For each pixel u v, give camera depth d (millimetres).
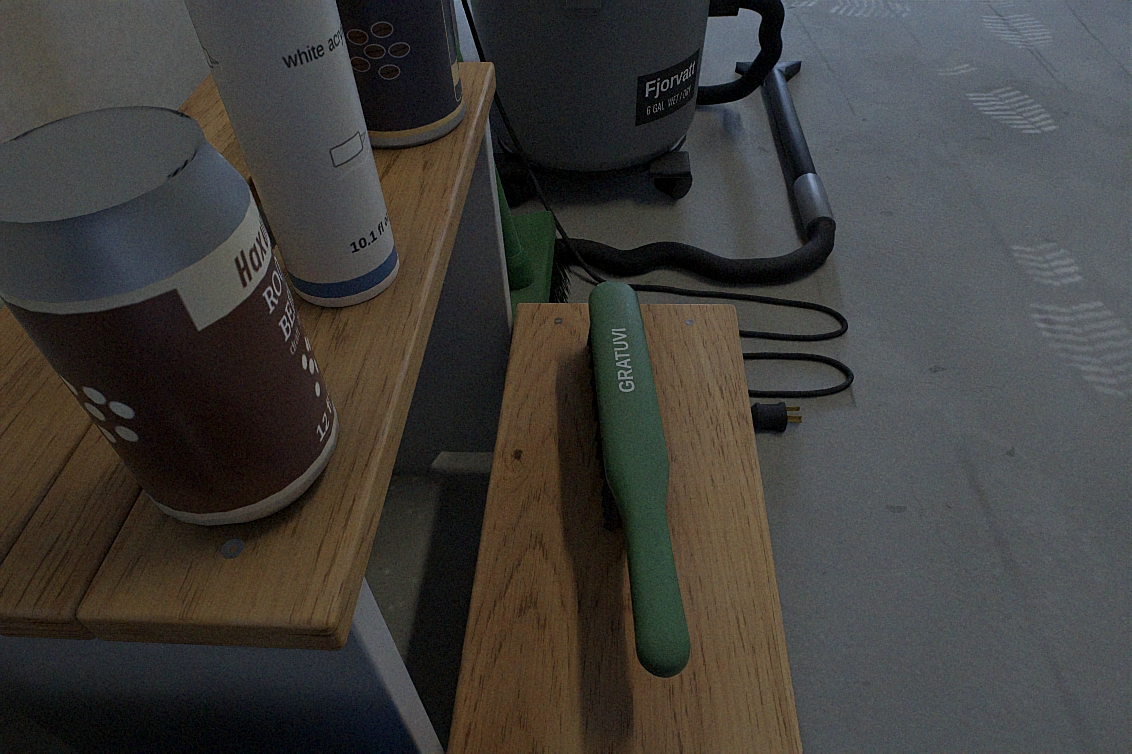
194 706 328
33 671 310
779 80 1306
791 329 920
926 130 1238
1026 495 739
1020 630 645
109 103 471
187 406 203
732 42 1514
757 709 406
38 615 234
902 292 959
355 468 267
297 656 282
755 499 500
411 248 358
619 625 443
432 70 405
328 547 245
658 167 1081
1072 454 771
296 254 311
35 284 172
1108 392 827
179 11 545
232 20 242
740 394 566
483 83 480
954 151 1189
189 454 215
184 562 244
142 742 369
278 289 216
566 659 430
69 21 436
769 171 1172
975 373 856
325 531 250
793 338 902
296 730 342
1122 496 734
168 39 532
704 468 520
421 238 364
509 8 933
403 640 663
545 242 875
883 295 956
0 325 332
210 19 244
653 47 953
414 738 344
